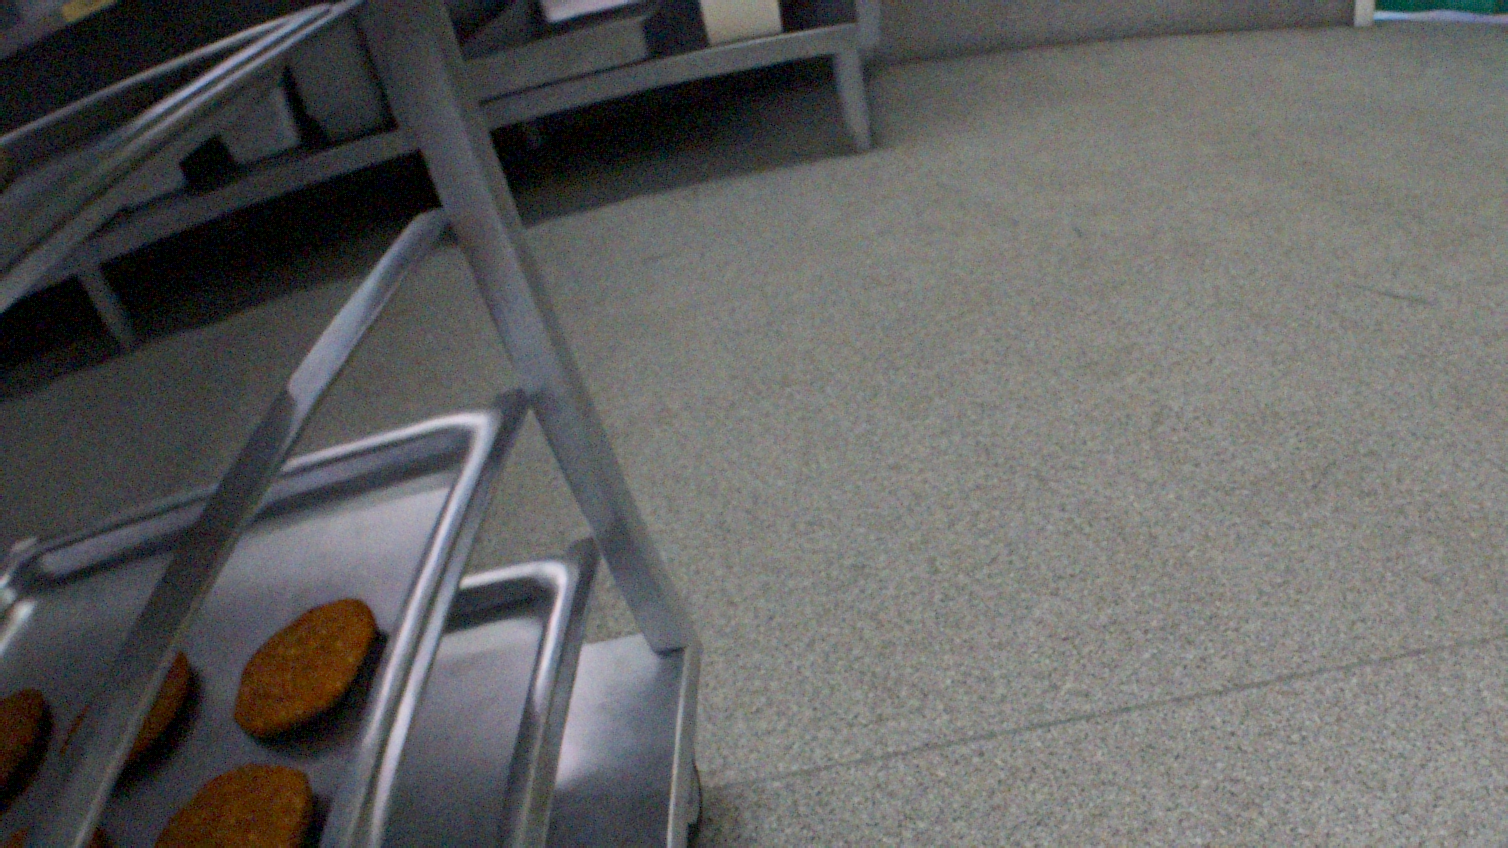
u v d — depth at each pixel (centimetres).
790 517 79.3
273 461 22.8
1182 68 159.0
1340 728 65.1
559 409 41.3
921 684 67.5
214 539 20.6
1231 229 113.7
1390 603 72.5
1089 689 67.2
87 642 33.5
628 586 49.4
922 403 89.8
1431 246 111.6
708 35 115.3
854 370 94.0
